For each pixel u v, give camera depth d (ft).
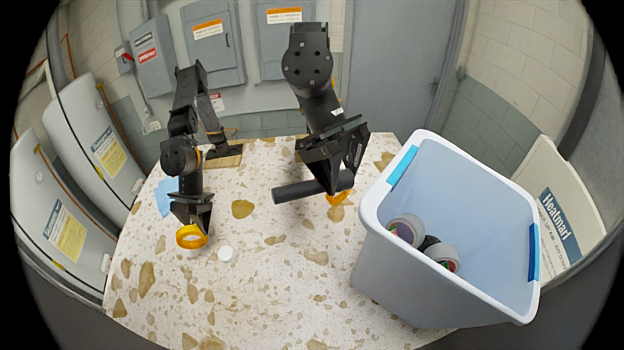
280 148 2.748
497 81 2.846
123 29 1.800
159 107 3.683
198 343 0.959
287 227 1.853
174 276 1.356
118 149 3.163
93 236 2.011
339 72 3.988
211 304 1.244
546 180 0.929
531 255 0.483
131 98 3.192
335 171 0.904
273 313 1.263
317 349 1.064
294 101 4.354
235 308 1.256
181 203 1.099
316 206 2.041
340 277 1.504
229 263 1.545
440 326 0.790
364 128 0.997
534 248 0.483
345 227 1.861
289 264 1.583
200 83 1.551
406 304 0.915
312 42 0.586
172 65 2.863
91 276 1.574
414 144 1.015
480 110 3.668
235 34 2.759
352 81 4.419
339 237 1.783
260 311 1.265
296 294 1.392
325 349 1.064
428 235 1.399
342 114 0.907
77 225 1.530
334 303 1.342
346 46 3.507
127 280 1.157
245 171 2.406
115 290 1.006
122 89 2.935
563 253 0.584
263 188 2.207
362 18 3.248
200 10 2.195
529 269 0.447
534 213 0.623
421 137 1.073
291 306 1.317
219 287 1.369
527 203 0.697
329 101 0.861
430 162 1.153
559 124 1.392
